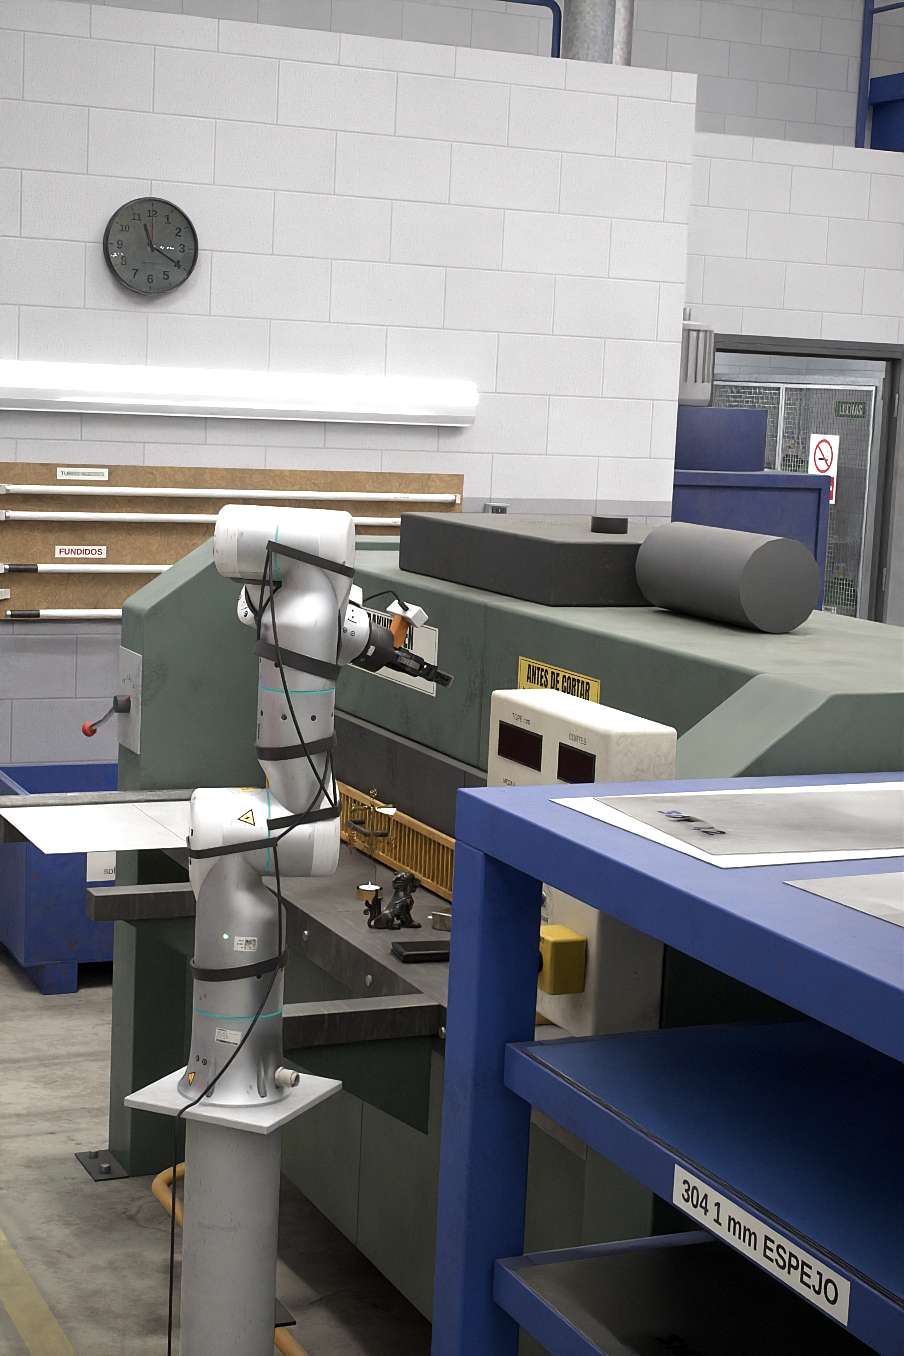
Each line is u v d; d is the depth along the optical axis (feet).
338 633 10.339
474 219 23.324
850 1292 6.157
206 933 9.690
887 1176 6.911
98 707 22.389
